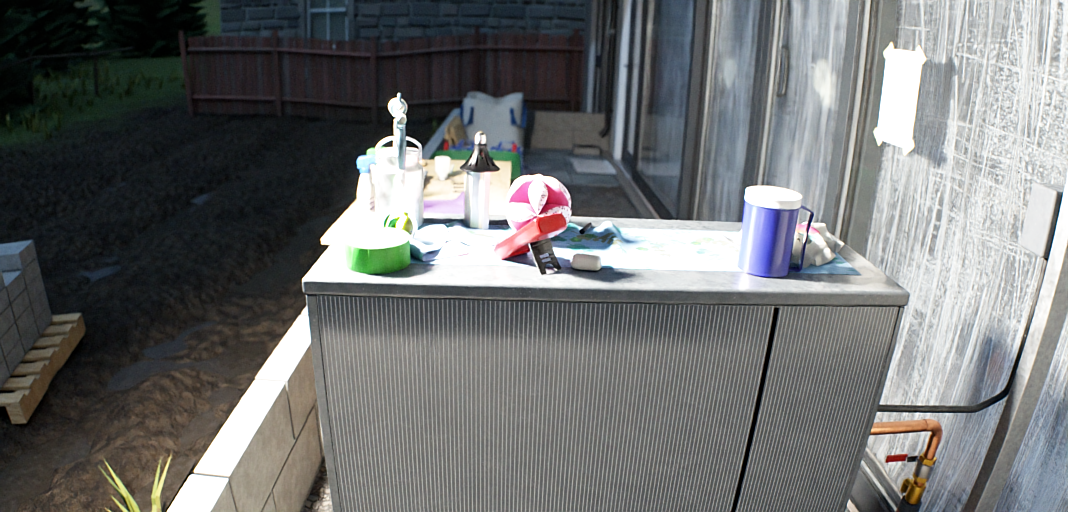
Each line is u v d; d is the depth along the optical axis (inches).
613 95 298.29
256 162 329.29
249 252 194.12
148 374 127.04
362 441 45.65
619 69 281.29
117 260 190.03
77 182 255.47
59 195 235.22
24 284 116.26
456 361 43.45
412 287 41.44
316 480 81.88
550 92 453.05
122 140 351.26
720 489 47.51
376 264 42.09
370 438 45.56
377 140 399.31
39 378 108.08
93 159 289.33
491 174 114.77
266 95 450.34
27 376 107.71
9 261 114.41
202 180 283.29
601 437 45.65
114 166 283.70
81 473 92.70
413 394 44.31
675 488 47.37
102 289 152.10
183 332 147.87
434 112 456.85
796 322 42.76
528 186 48.59
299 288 173.26
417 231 51.13
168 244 196.41
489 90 452.01
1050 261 39.44
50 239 189.08
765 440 46.03
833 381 44.43
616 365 43.67
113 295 151.56
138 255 189.12
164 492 95.57
